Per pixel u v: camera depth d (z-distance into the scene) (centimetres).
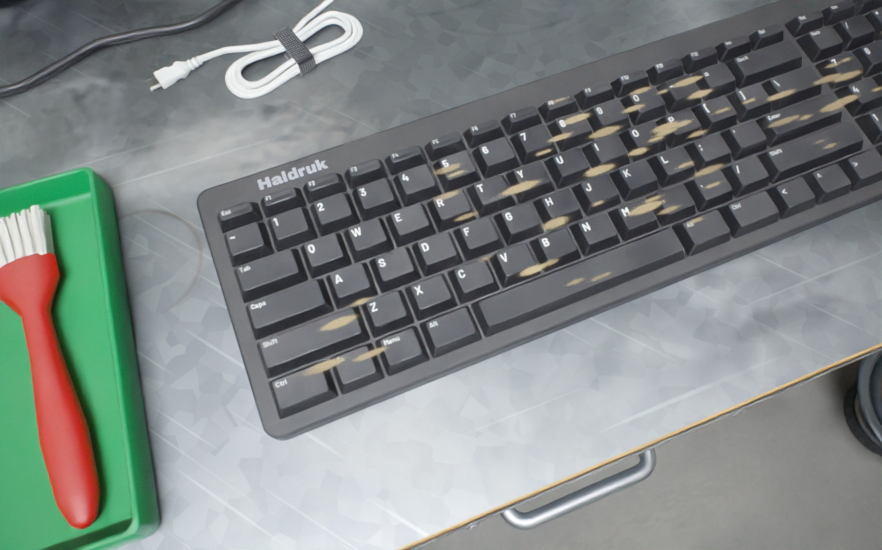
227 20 37.5
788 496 101.4
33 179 32.6
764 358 28.8
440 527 25.7
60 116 34.4
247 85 34.5
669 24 37.5
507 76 35.8
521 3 38.2
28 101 34.8
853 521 99.9
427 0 38.3
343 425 27.4
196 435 27.2
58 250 30.6
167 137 33.8
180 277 30.3
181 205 32.1
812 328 29.5
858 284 30.4
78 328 28.9
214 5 38.0
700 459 103.8
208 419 27.5
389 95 35.1
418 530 25.6
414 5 38.1
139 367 28.4
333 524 25.7
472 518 25.9
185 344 28.9
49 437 25.5
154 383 28.1
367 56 36.3
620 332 29.3
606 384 28.3
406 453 26.9
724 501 101.0
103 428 27.0
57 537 25.1
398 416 27.6
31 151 33.4
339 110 34.7
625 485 36.6
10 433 26.9
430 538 25.6
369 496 26.2
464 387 28.2
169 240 31.2
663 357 28.8
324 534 25.5
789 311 29.8
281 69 34.9
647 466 36.9
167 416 27.5
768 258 31.0
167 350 28.8
